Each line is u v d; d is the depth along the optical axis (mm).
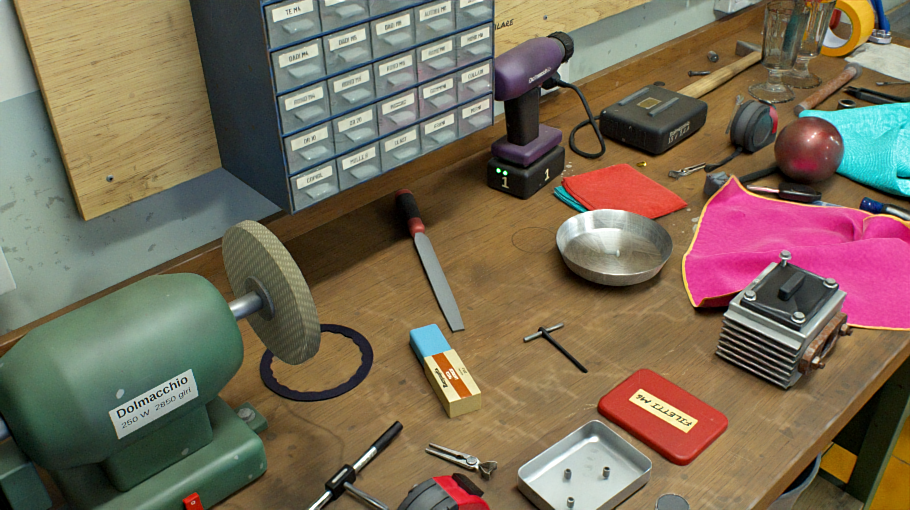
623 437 858
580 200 1211
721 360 948
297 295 769
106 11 853
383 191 1249
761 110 1296
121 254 1016
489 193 1254
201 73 957
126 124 920
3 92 844
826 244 1115
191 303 732
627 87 1552
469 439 861
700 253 1114
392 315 1027
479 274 1091
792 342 875
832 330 905
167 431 753
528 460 836
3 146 866
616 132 1356
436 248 1141
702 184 1263
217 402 842
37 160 897
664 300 1038
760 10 1797
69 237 960
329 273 1100
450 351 935
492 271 1095
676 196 1210
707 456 834
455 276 1088
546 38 1184
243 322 1022
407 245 1148
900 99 1467
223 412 829
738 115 1310
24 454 702
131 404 690
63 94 858
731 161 1319
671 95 1403
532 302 1041
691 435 844
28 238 926
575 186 1238
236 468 790
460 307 1036
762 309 894
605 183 1246
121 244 1010
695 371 934
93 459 697
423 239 1137
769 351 893
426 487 717
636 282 1041
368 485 815
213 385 744
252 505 798
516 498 798
